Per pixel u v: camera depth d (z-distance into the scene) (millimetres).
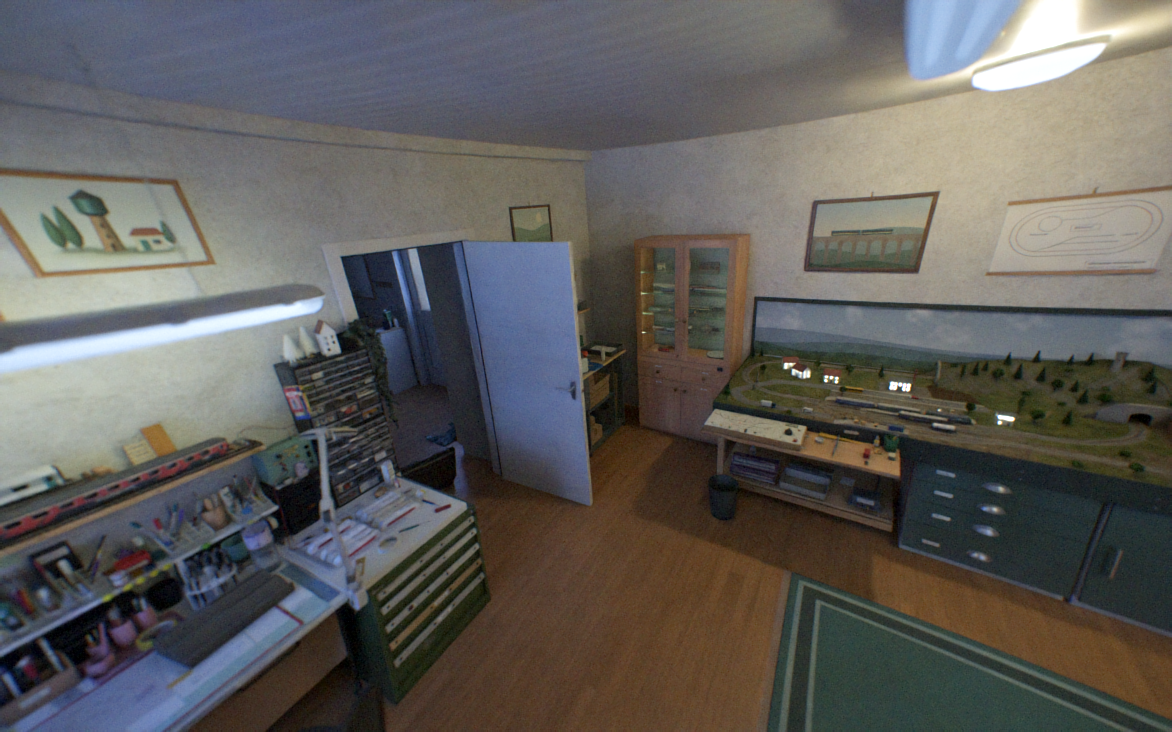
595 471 3976
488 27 1028
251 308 1547
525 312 3155
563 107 1974
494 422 3733
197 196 2048
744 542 3125
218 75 1475
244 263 2194
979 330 3287
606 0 919
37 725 1727
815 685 2292
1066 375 3055
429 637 2459
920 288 3360
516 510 3558
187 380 2094
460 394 4116
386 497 2559
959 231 3162
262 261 2247
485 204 3350
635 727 2157
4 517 1705
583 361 3836
